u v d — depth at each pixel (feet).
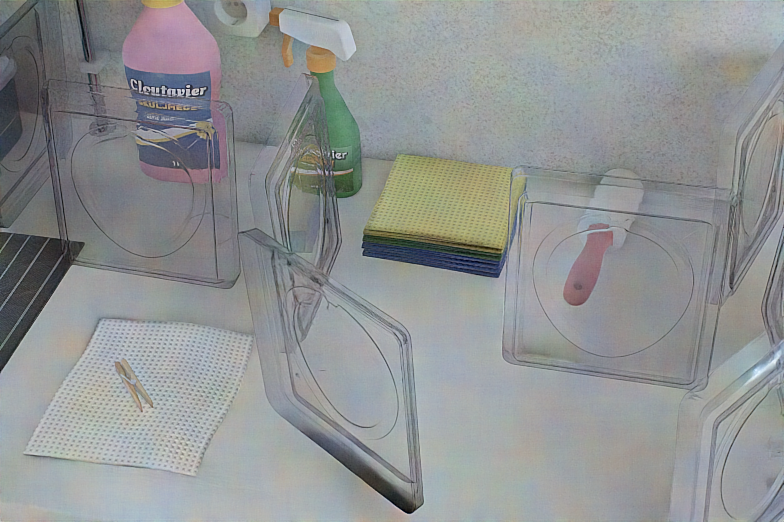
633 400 4.123
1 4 5.347
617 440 3.986
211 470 3.923
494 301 4.530
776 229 4.828
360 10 4.921
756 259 4.687
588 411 4.089
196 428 4.044
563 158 5.074
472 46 4.886
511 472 3.890
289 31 4.717
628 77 4.791
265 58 5.163
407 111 5.135
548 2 4.697
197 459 3.943
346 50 4.672
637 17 4.641
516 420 4.064
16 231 4.924
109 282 4.663
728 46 4.615
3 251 4.793
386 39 4.966
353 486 3.860
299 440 4.015
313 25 4.659
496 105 5.011
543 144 5.060
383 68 5.046
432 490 3.840
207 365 4.283
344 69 5.096
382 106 5.152
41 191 5.134
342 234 4.863
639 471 3.882
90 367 4.284
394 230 4.642
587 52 4.775
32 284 4.637
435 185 4.861
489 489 3.838
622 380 4.198
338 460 3.942
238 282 4.647
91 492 3.863
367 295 4.572
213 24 4.957
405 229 4.644
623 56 4.746
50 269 4.705
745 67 4.646
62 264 4.729
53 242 4.829
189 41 4.783
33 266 4.718
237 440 4.021
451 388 4.186
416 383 4.208
